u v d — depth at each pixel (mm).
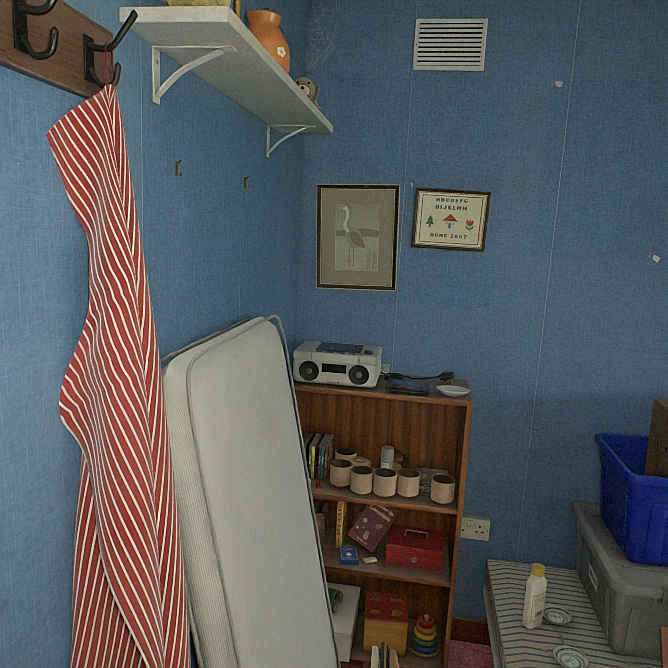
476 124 2024
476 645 2332
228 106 1344
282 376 1566
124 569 781
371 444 2252
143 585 795
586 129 1971
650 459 1948
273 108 1433
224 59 1030
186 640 905
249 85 1211
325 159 2126
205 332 1309
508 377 2154
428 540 2120
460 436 2050
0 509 693
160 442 856
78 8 767
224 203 1367
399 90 2045
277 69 1110
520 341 2125
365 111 2075
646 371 2072
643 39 1899
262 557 1242
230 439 1146
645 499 1705
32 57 642
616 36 1910
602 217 2009
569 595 2018
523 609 1840
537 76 1967
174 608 885
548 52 1950
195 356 1044
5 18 618
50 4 626
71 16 726
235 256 1474
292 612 1399
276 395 1494
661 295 2022
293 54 1897
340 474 2059
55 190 749
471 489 2249
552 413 2150
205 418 1047
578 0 1910
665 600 1636
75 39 738
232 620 1053
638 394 2090
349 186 2092
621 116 1947
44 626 796
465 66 1991
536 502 2217
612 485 1902
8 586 717
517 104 1992
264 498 1304
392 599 2240
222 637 1066
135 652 893
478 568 2299
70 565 847
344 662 2136
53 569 807
